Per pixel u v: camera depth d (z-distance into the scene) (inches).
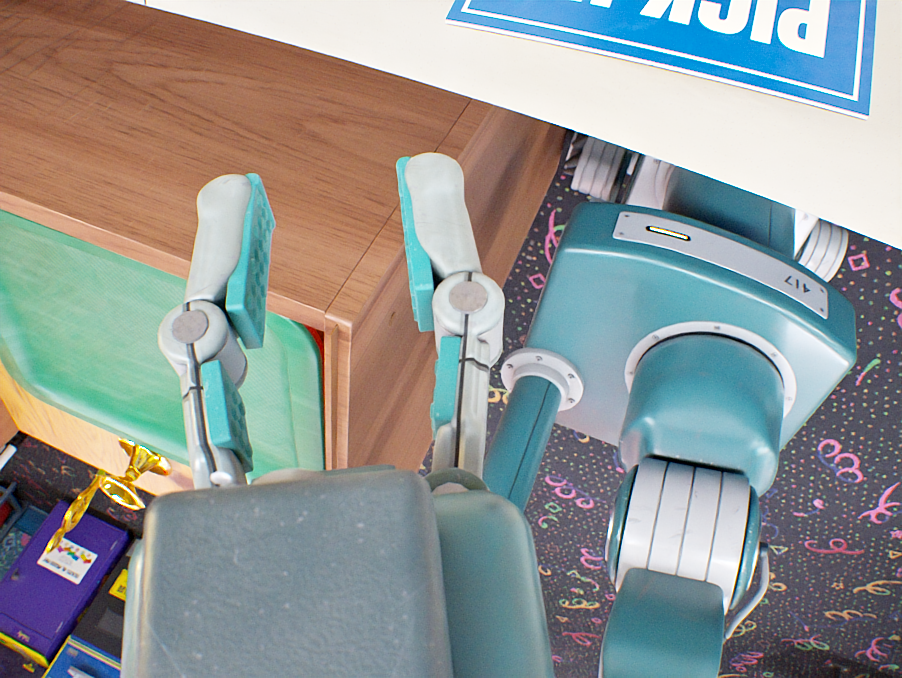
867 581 89.24
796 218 37.89
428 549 2.95
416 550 2.93
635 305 26.60
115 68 23.46
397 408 27.81
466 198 26.47
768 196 14.89
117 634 152.86
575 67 14.35
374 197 20.93
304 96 23.74
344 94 24.13
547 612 124.58
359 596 2.82
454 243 5.45
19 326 28.38
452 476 4.48
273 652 2.71
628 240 25.63
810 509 82.93
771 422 24.47
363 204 20.67
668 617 19.88
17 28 24.44
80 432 35.00
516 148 34.09
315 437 25.05
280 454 28.23
